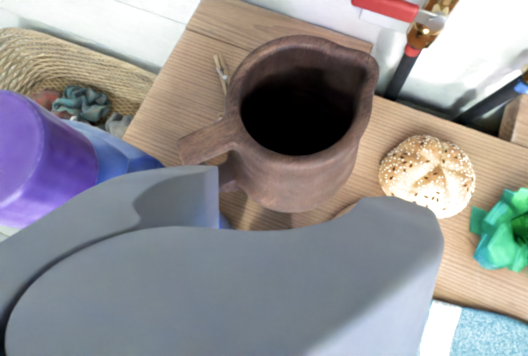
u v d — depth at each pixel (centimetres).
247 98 28.4
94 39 81.5
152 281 5.7
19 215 14.1
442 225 38.4
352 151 25.0
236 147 24.2
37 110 13.9
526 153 40.5
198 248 6.7
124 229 7.4
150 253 6.5
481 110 40.7
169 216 11.3
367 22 42.7
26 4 78.5
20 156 13.3
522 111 42.0
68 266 6.0
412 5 28.6
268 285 5.7
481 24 34.3
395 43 44.1
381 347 6.1
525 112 42.0
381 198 11.6
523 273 36.8
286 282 5.8
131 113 93.7
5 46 84.7
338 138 35.2
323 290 5.7
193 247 6.8
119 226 7.5
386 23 39.0
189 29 46.6
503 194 38.2
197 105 43.3
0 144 13.5
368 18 39.4
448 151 36.0
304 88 31.6
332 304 5.4
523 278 36.7
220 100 43.4
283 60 26.7
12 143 13.5
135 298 5.3
